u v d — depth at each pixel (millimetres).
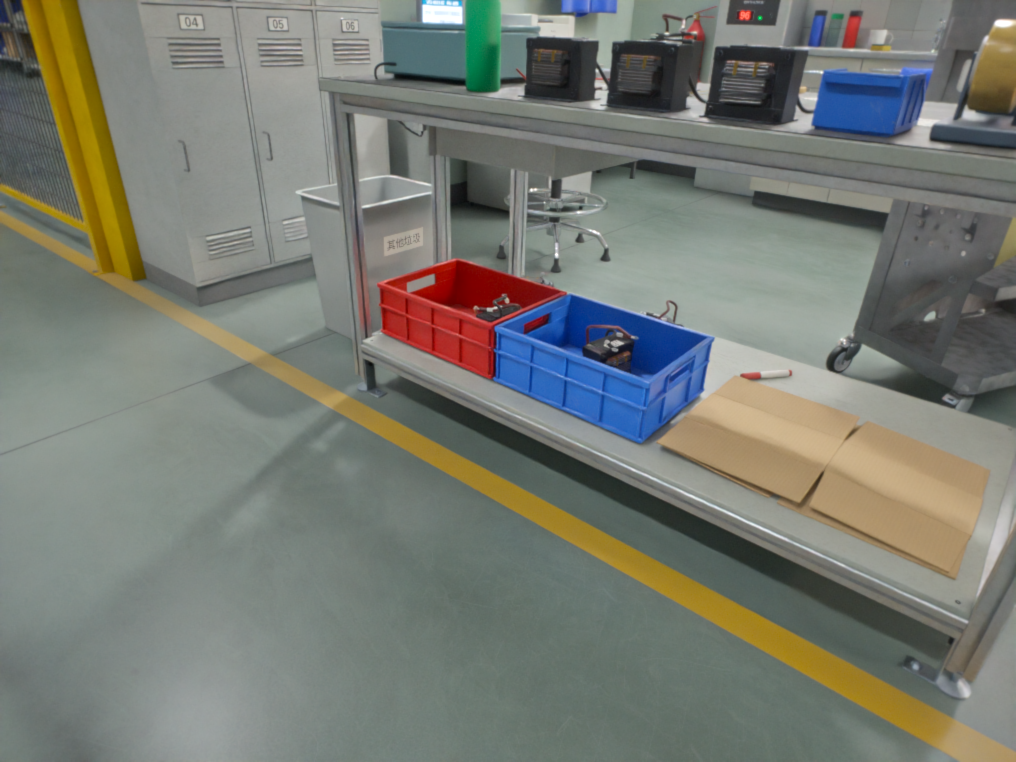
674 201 3994
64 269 2639
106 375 1883
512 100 1165
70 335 2107
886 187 856
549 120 1130
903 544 1099
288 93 2324
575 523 1381
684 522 1395
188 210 2188
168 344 2071
